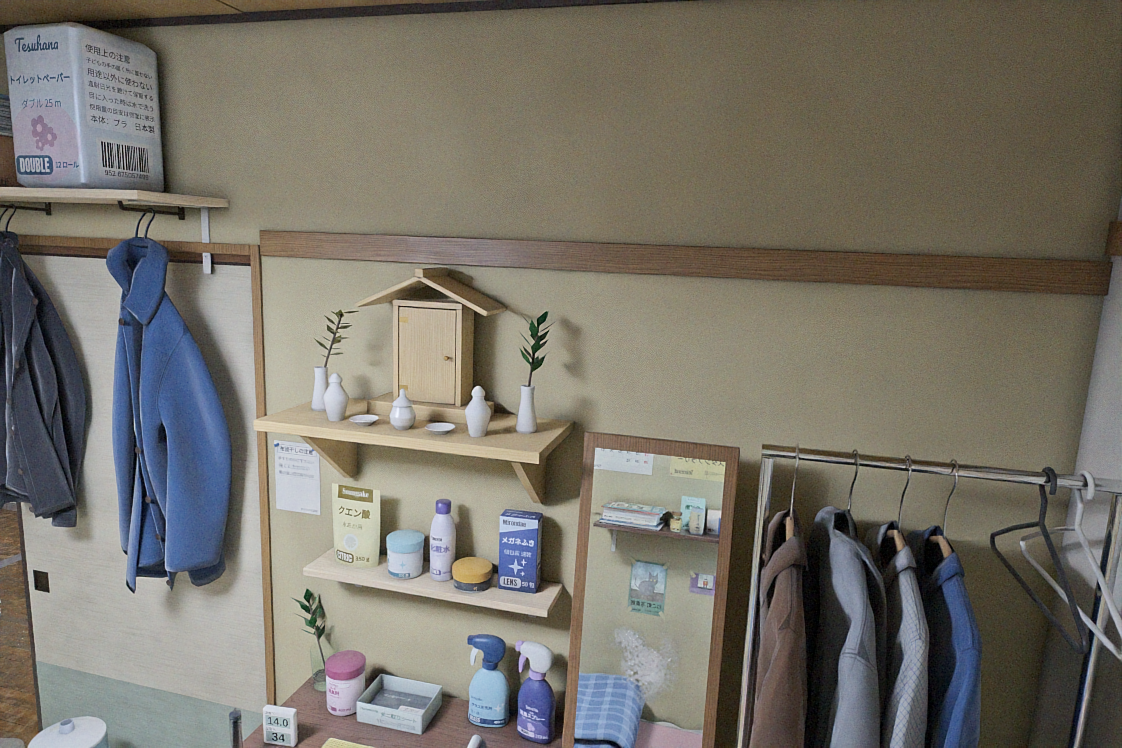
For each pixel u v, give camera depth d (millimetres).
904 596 1054
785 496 1481
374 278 1648
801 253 1387
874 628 1010
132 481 1788
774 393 1454
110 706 2116
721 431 1494
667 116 1423
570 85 1463
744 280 1434
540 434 1447
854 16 1310
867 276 1363
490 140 1525
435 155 1562
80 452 1955
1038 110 1259
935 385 1373
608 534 1396
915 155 1320
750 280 1431
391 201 1607
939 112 1299
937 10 1274
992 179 1294
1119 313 1220
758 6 1349
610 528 1395
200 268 1791
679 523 1360
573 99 1466
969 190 1306
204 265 1758
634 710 1396
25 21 1754
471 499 1673
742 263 1419
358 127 1599
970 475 1127
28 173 1576
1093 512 1251
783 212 1395
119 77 1583
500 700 1638
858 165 1347
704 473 1345
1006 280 1303
